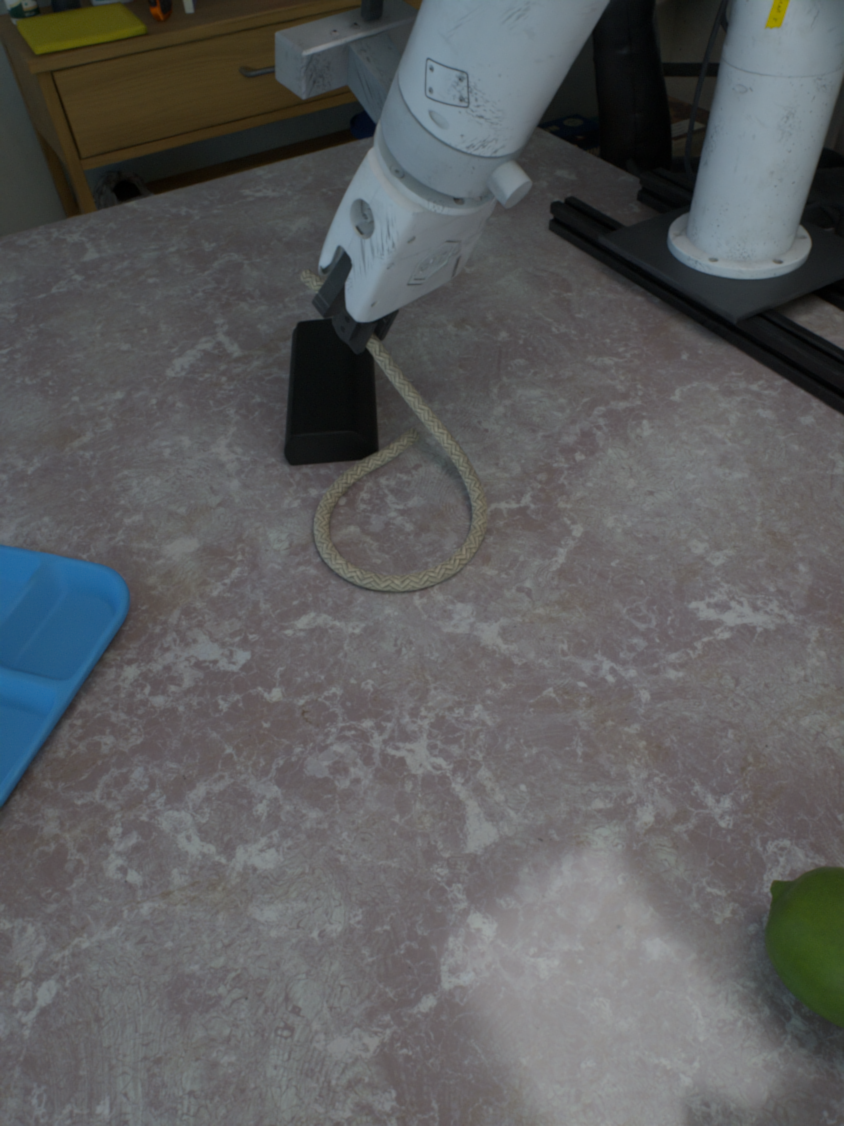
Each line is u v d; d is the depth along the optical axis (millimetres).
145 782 453
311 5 1402
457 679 490
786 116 630
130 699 491
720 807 428
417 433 635
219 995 378
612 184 940
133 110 1373
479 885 406
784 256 719
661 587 531
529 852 417
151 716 482
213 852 424
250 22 1370
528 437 640
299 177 992
